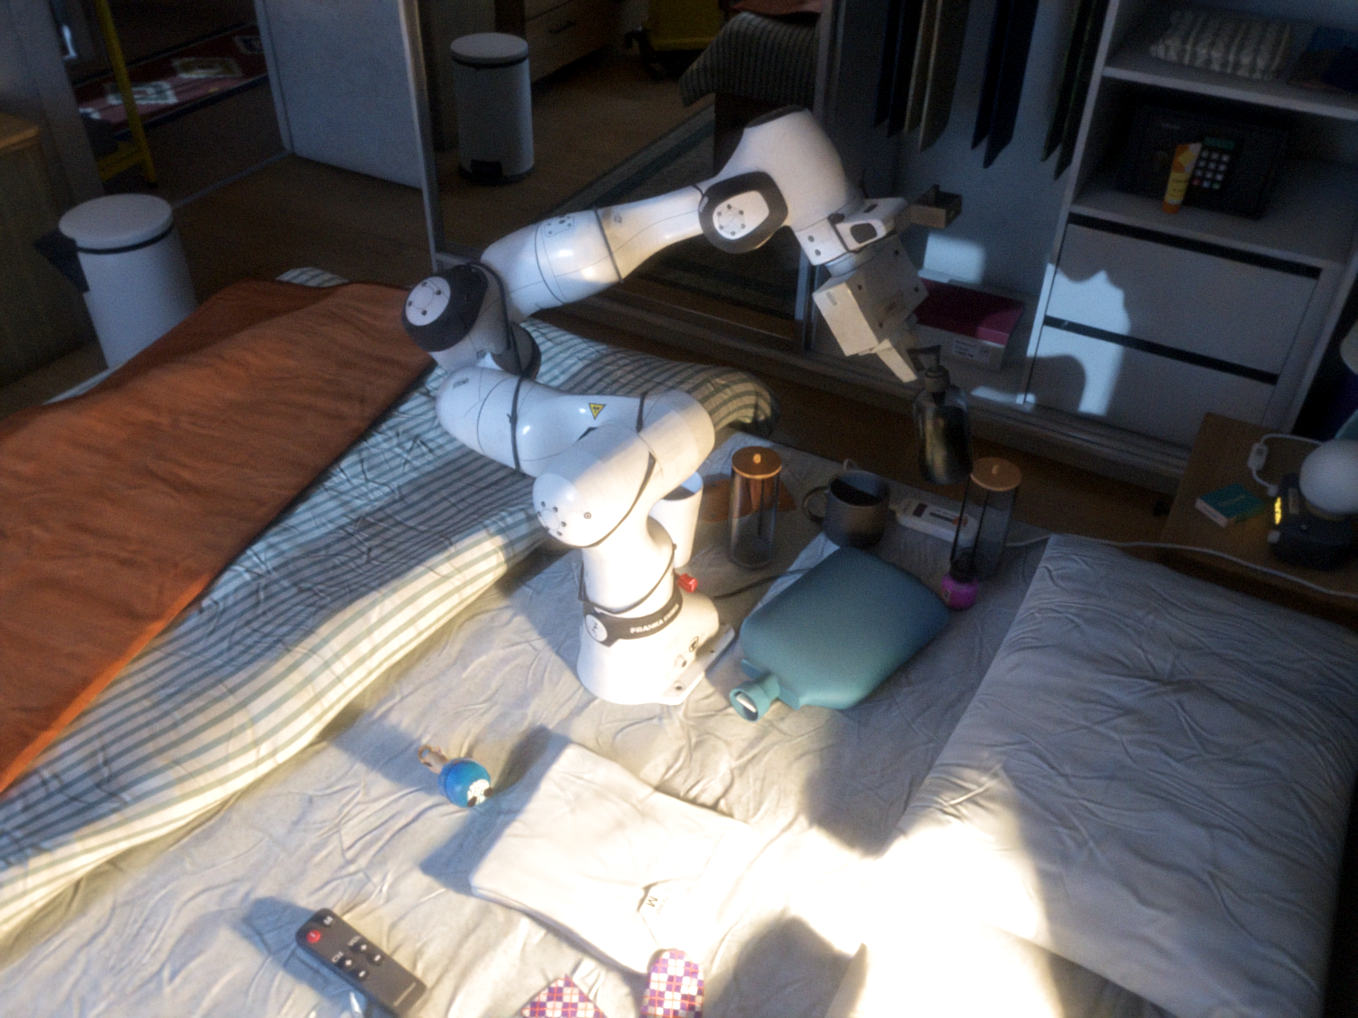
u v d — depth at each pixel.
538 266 1.470
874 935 1.259
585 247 1.453
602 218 1.471
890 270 1.403
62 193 3.492
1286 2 2.666
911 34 2.716
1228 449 2.024
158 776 1.317
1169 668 1.390
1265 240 2.458
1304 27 2.624
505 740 1.459
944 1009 1.103
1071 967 1.234
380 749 1.445
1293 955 1.147
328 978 1.214
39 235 2.990
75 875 1.227
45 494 1.706
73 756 1.347
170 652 1.483
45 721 1.374
